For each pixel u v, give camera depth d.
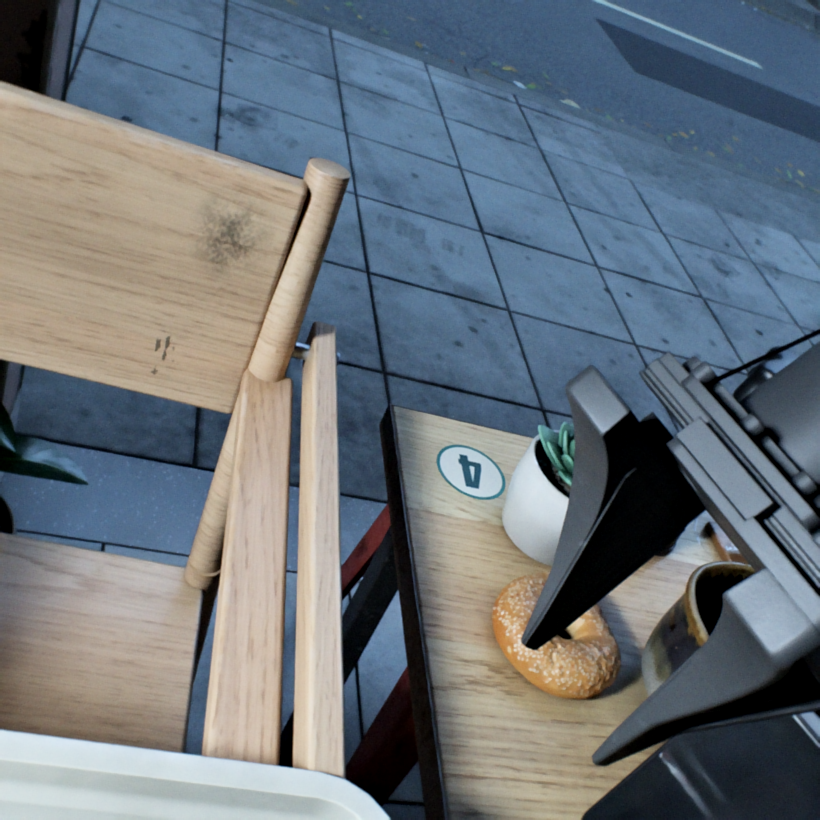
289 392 0.655
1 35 0.937
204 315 0.627
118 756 0.381
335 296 2.206
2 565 0.712
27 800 0.375
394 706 1.148
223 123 2.653
